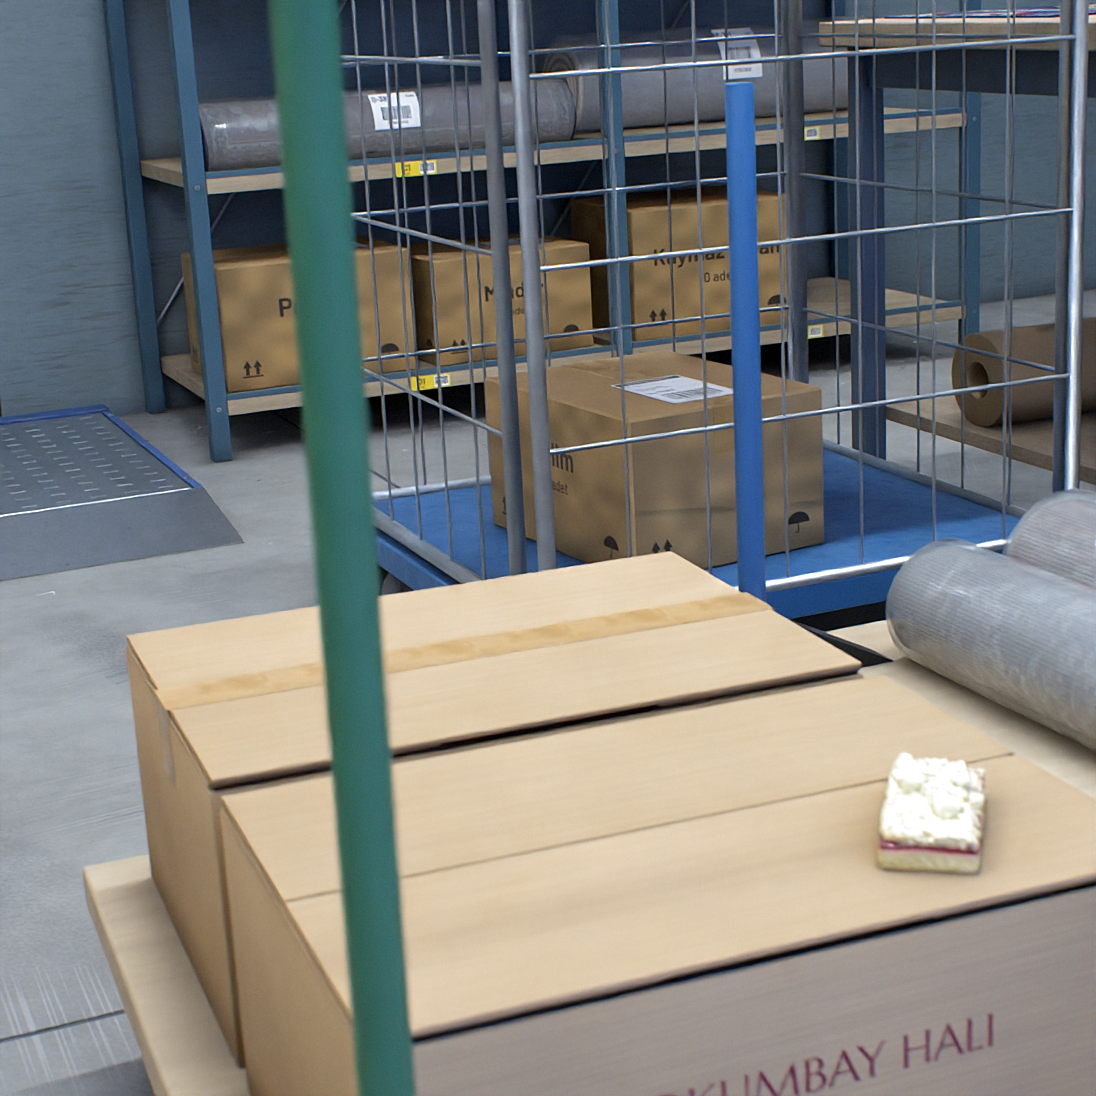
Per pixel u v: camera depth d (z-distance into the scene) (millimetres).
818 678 1534
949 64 2800
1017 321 5068
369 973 816
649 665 1485
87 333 4432
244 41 4425
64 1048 1783
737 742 1329
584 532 2490
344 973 1045
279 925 1142
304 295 739
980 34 2541
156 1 4331
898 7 5058
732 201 1923
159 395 4487
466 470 3821
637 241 4313
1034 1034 1125
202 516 3490
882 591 2420
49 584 3214
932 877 1119
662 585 1678
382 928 812
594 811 1231
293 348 4074
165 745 1476
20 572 3271
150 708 1529
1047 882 1105
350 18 4508
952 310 4607
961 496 2719
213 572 3233
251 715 1426
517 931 1081
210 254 3890
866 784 1250
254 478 3846
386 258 4110
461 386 4620
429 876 1153
